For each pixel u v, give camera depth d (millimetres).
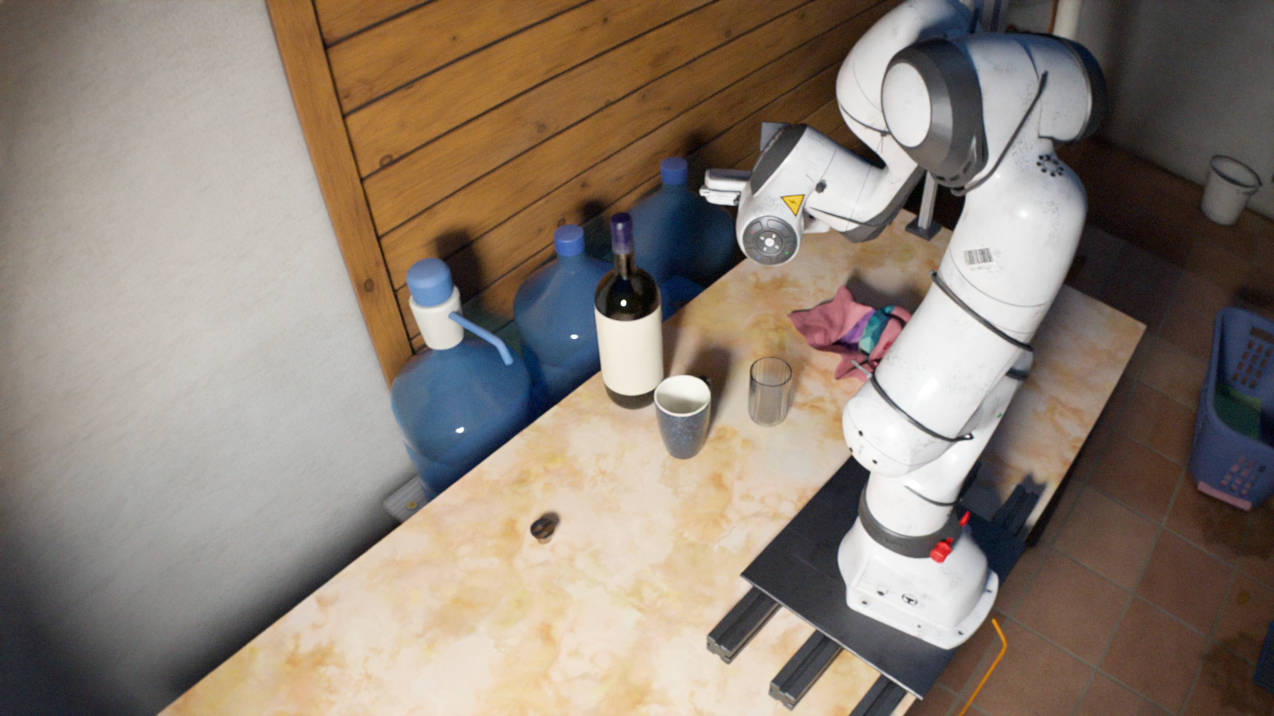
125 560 1348
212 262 1258
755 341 1495
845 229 1046
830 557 1118
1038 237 633
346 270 1480
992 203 650
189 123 1121
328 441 1628
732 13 1999
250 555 1588
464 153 1574
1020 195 628
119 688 1439
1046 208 620
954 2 699
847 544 1094
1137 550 1909
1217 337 2055
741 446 1327
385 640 1113
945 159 636
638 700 1037
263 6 1122
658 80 1913
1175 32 2810
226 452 1440
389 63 1351
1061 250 641
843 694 1021
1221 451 1887
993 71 608
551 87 1665
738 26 2042
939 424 786
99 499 1259
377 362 1639
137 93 1035
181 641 1528
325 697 1052
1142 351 2410
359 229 1443
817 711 1008
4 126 902
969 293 705
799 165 1004
